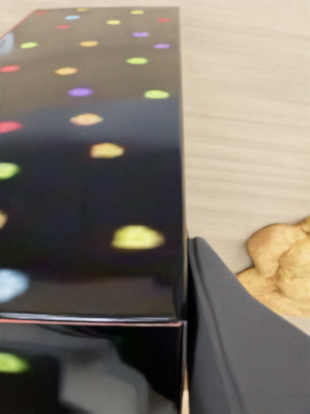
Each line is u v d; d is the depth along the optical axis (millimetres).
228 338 57
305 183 294
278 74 249
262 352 54
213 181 294
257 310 64
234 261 337
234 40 238
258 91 256
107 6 228
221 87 255
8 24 234
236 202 304
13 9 229
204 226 317
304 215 310
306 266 307
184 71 250
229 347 55
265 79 251
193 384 77
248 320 62
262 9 227
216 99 260
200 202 305
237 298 68
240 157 283
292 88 254
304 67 246
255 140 275
